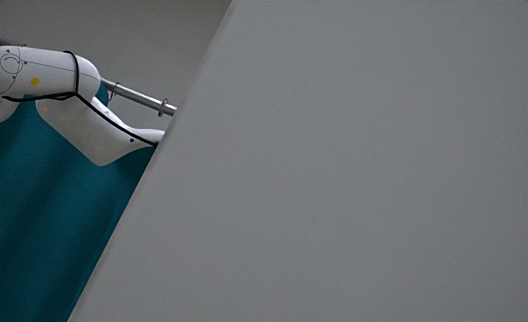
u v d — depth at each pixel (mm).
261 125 551
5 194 3002
